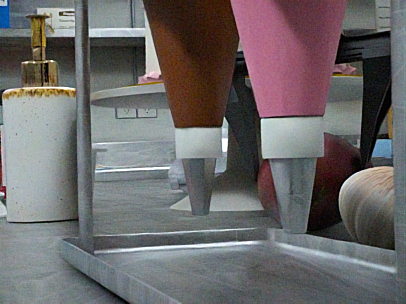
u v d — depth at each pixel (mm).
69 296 368
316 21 320
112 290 354
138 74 3674
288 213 334
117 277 342
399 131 165
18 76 3534
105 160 3596
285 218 335
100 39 3388
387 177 413
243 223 688
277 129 329
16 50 3533
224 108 443
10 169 785
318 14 320
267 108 331
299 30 319
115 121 3645
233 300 327
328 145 577
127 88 716
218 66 432
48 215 774
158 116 3697
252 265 427
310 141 328
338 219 593
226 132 1263
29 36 3250
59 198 778
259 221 701
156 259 459
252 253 477
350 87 697
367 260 410
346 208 416
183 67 430
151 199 1072
